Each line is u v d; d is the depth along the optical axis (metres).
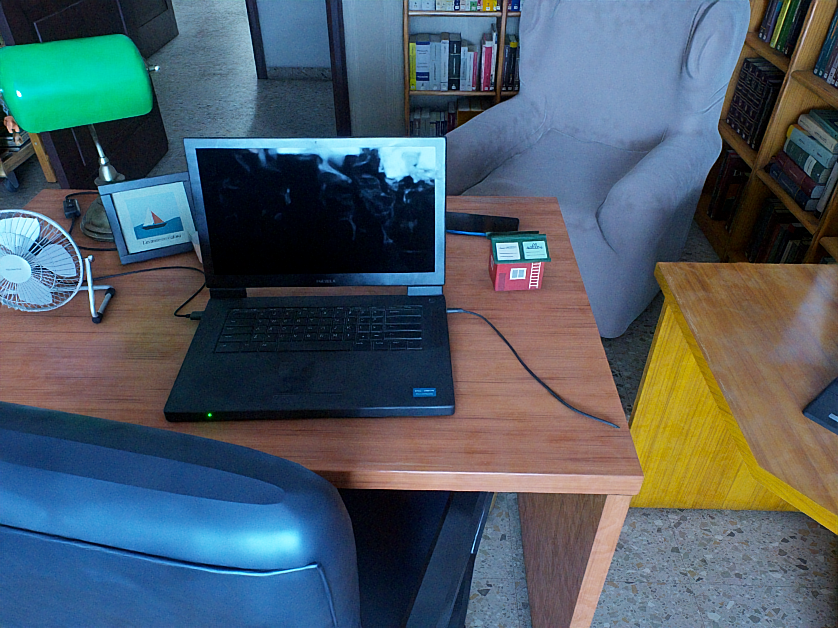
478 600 1.411
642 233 1.785
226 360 0.892
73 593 0.477
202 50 4.905
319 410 0.819
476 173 2.053
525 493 1.479
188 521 0.403
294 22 4.143
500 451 0.788
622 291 1.922
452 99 3.178
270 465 0.431
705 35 1.845
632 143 2.225
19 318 0.999
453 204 1.311
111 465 0.427
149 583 0.430
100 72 1.037
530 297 1.050
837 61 1.886
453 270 1.114
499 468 0.767
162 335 0.967
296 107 3.917
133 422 0.825
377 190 0.940
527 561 1.433
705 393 1.357
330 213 0.953
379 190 0.940
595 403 0.855
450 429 0.817
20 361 0.918
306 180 0.931
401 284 1.004
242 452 0.443
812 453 0.827
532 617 1.353
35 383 0.882
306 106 3.932
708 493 1.564
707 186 2.813
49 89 1.008
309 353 0.905
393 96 3.175
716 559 1.494
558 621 1.080
